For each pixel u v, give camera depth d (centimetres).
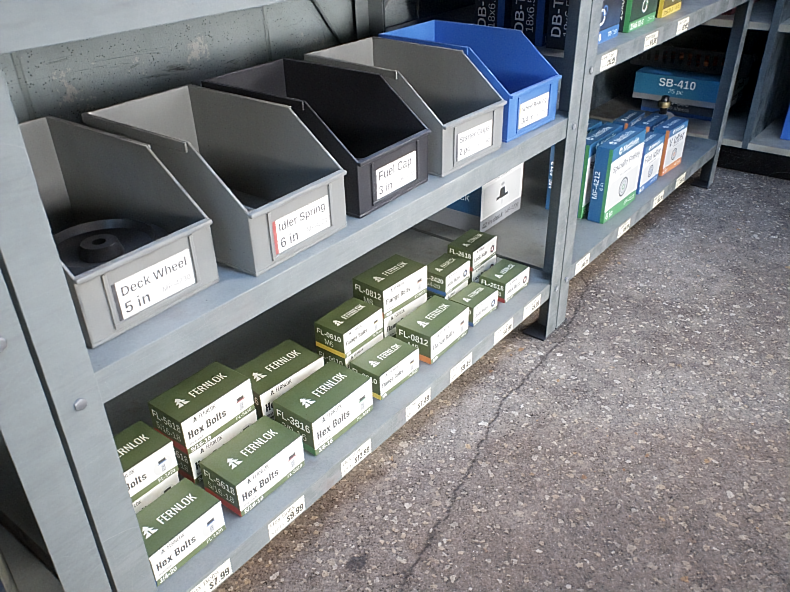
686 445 109.8
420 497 101.7
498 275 123.9
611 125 154.0
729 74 183.2
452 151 93.0
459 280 120.8
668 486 102.8
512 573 90.7
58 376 55.5
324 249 76.3
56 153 78.3
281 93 99.4
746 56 200.0
